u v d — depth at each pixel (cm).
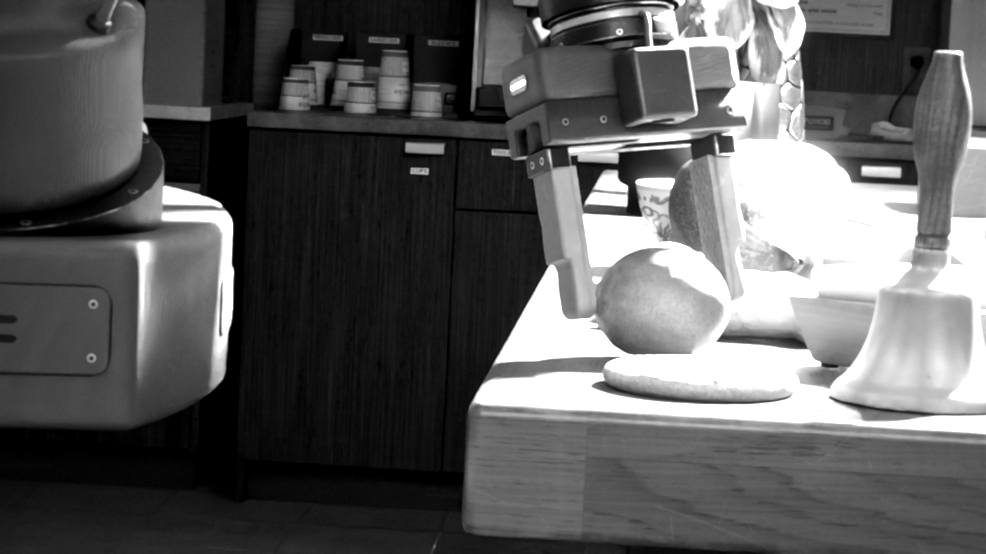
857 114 623.6
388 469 583.4
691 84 123.7
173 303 108.7
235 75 634.7
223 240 117.7
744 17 233.7
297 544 537.4
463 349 572.6
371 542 543.4
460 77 626.6
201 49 575.1
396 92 594.0
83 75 104.3
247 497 586.0
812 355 126.3
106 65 105.3
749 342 136.2
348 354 574.3
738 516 108.4
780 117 258.1
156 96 576.8
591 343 132.1
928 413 111.7
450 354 572.9
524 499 108.9
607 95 124.2
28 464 596.7
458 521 572.2
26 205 105.2
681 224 165.2
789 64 258.5
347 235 571.7
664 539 108.8
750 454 108.1
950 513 107.9
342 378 574.9
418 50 626.5
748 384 112.1
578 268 123.6
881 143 560.9
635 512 108.7
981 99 599.8
